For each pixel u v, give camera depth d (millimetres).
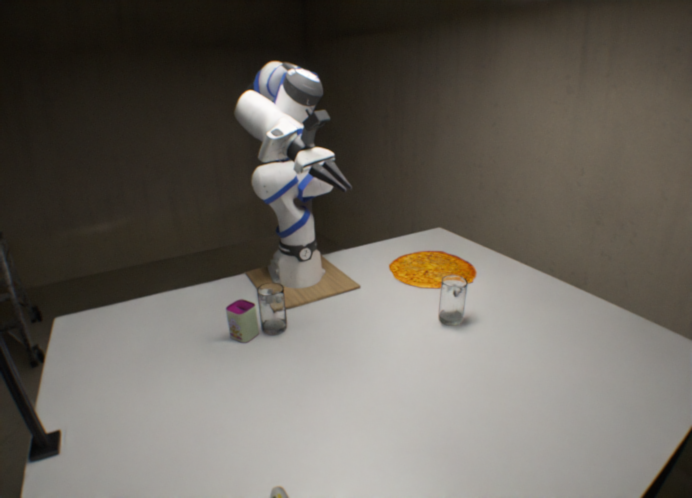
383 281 1328
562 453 661
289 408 792
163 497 581
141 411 761
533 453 667
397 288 1282
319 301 1206
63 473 597
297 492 608
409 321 1100
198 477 625
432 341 1010
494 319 1100
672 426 686
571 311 1125
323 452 688
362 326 1079
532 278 1334
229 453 678
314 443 708
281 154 858
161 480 612
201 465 649
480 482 619
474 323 1084
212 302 1194
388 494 605
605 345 960
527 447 681
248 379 873
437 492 606
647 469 602
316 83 891
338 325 1084
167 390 826
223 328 1063
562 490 588
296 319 1111
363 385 860
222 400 807
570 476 612
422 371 901
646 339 971
